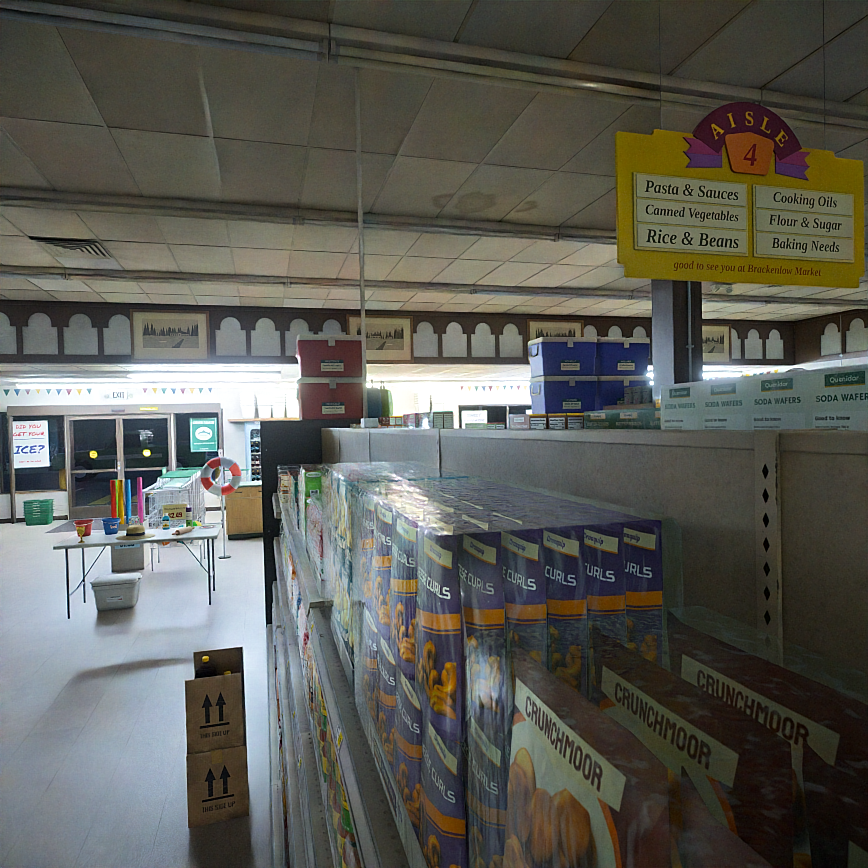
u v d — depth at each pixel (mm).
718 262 2401
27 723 3857
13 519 12406
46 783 3192
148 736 3656
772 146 2454
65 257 6452
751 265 2443
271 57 3051
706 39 2992
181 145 3972
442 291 8052
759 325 11843
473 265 7185
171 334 8946
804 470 588
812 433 577
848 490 545
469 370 11510
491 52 3004
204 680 2828
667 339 4857
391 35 2868
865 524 530
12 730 3771
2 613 6233
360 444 3256
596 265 7328
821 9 2789
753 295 9390
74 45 2918
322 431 5292
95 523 12154
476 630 617
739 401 977
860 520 535
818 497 574
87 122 3649
